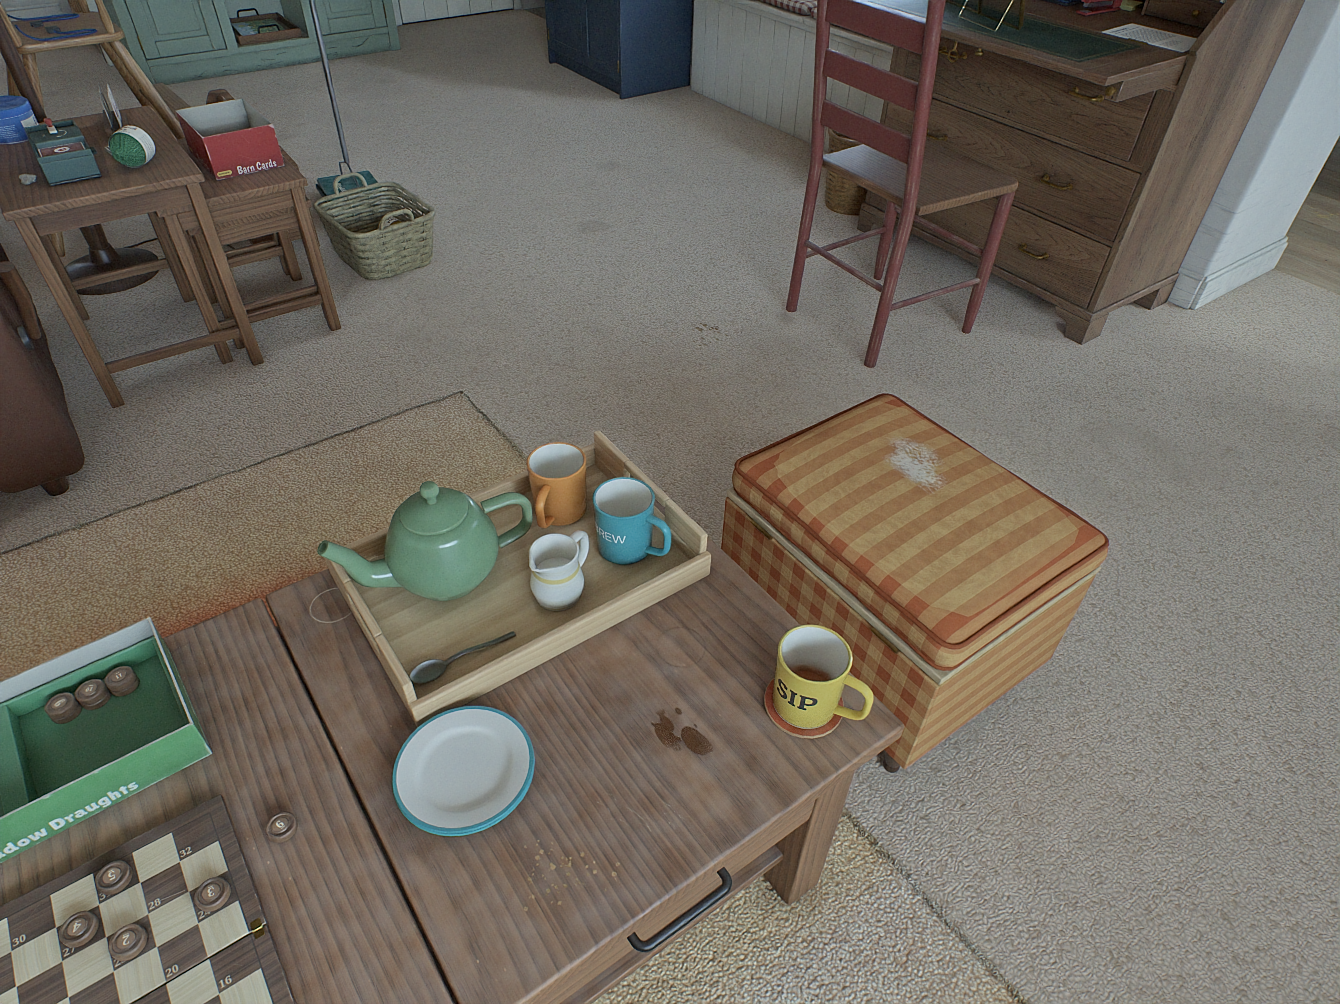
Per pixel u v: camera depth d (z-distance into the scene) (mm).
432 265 2726
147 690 980
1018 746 1475
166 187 1914
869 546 1253
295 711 971
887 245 2633
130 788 885
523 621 1067
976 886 1294
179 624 1624
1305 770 1452
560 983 784
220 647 1036
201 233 2119
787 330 2478
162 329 2409
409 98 3918
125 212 1911
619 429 2113
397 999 755
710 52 3881
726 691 1004
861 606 1263
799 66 3477
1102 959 1220
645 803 898
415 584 1029
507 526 1192
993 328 2512
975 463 1397
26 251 2737
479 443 2050
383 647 955
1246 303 2657
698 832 875
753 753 944
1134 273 2408
